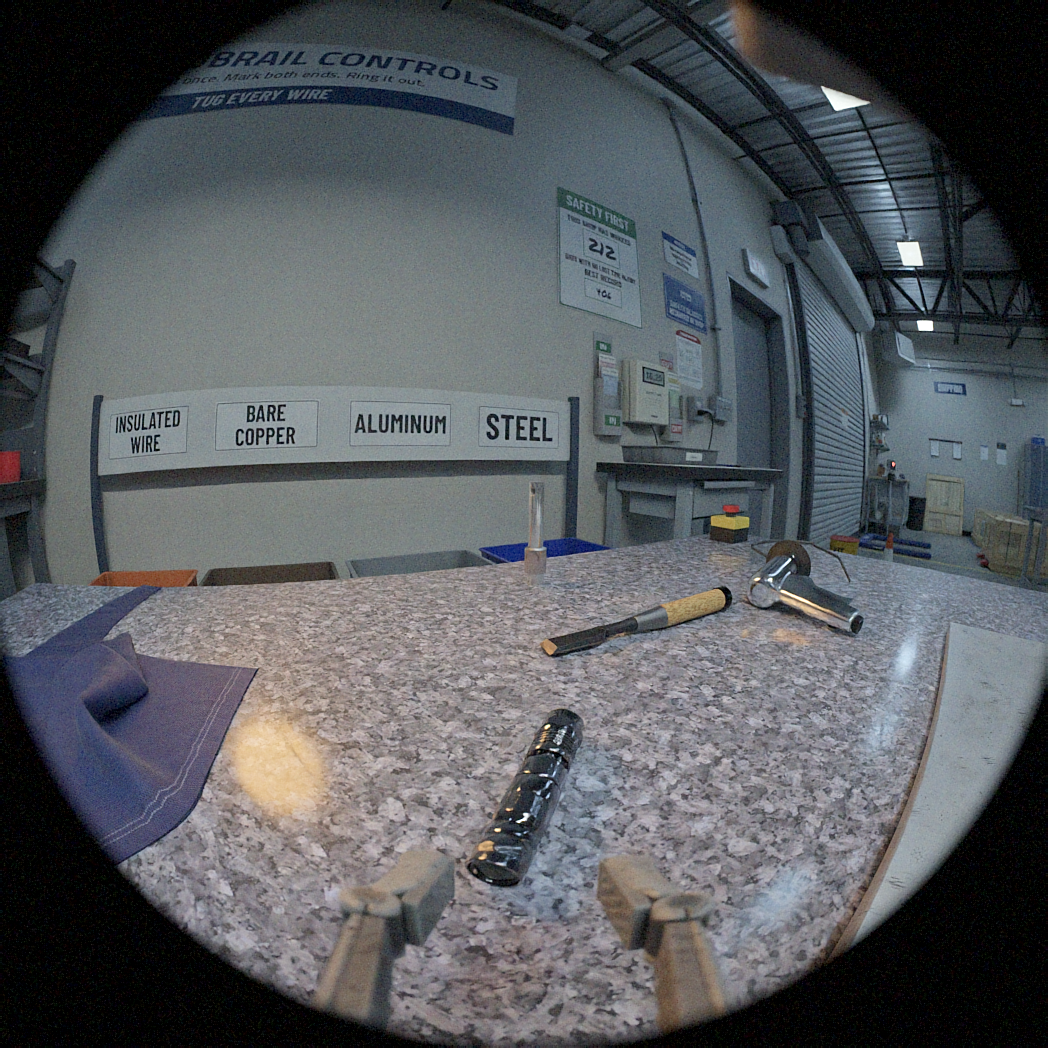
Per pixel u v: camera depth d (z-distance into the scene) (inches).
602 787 7.13
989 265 58.18
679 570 24.62
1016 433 98.14
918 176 46.62
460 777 7.44
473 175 44.78
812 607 14.33
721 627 15.49
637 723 9.52
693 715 9.59
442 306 45.98
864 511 187.19
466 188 44.68
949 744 3.61
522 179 48.90
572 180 53.66
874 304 184.17
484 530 52.53
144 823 2.56
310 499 40.56
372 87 31.85
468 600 19.27
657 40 37.86
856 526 165.52
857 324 147.76
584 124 53.49
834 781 5.37
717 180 78.67
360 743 8.16
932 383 169.78
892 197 71.33
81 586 11.50
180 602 14.24
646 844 5.26
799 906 2.41
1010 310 71.64
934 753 3.72
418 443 43.61
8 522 13.47
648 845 5.23
